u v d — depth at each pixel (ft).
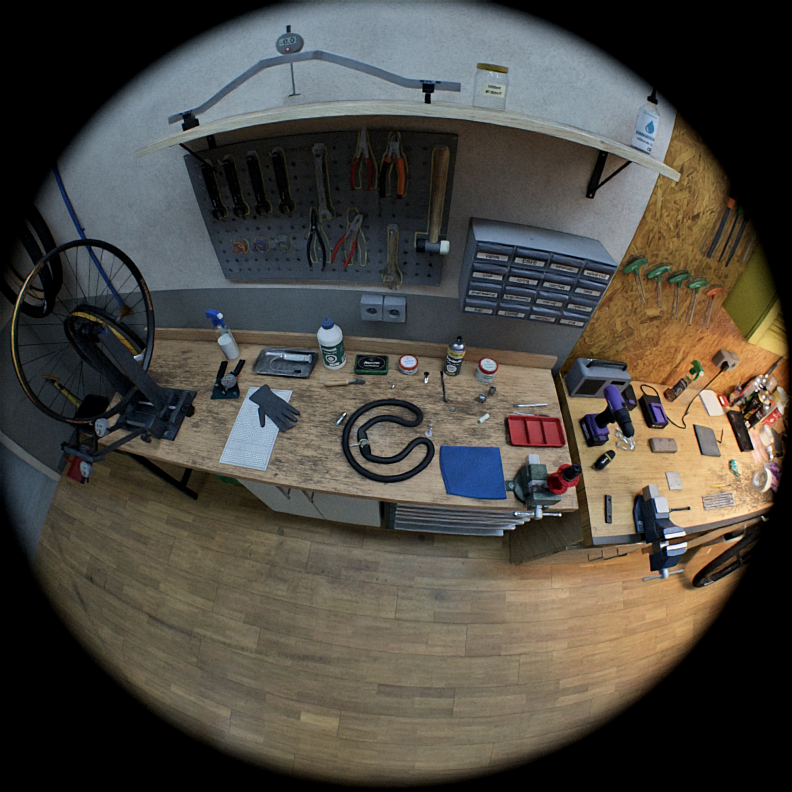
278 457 3.210
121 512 5.222
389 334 3.891
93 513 5.101
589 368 3.457
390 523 4.740
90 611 3.755
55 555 4.273
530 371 3.929
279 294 3.535
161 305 3.812
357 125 1.998
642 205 2.053
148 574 4.537
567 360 3.830
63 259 3.059
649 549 4.548
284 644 4.093
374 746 3.011
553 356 3.787
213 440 3.311
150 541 4.944
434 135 1.974
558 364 3.925
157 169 2.232
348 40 1.415
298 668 3.855
